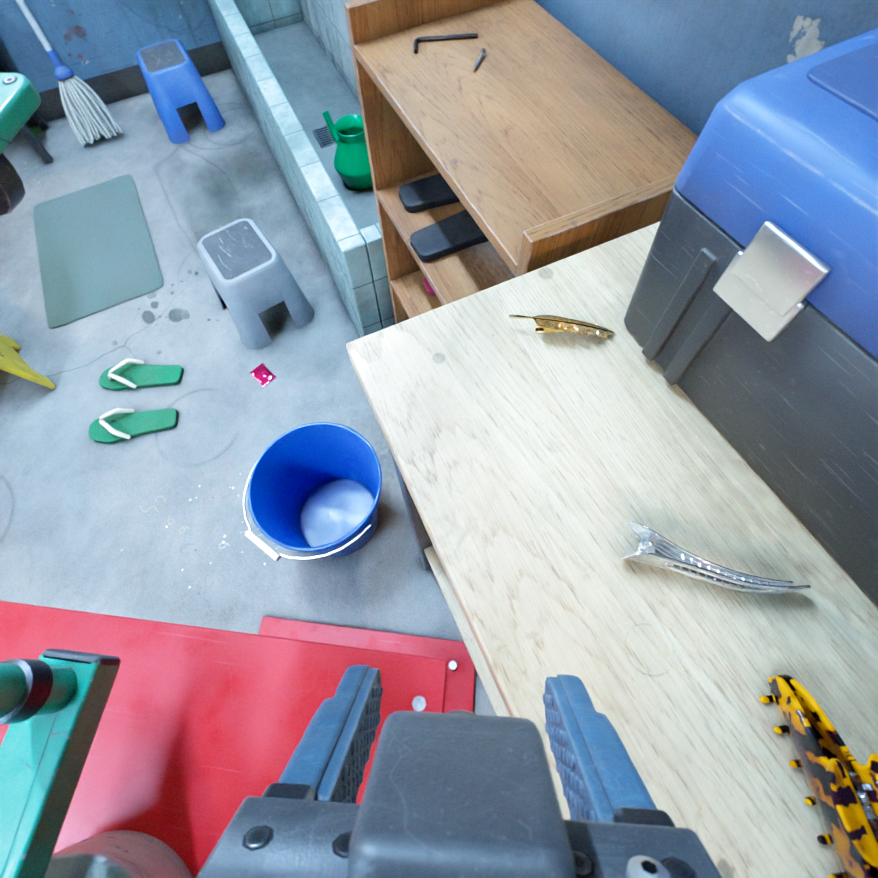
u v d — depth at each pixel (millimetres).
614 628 291
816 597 293
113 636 374
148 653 367
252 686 352
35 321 1595
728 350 302
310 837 74
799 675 275
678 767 259
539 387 372
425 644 1068
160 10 1994
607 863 70
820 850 240
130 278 1650
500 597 303
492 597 304
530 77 642
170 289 1627
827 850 240
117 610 1153
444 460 348
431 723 74
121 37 2012
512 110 611
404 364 389
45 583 1193
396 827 54
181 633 372
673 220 295
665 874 67
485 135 591
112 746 340
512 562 313
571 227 449
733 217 258
